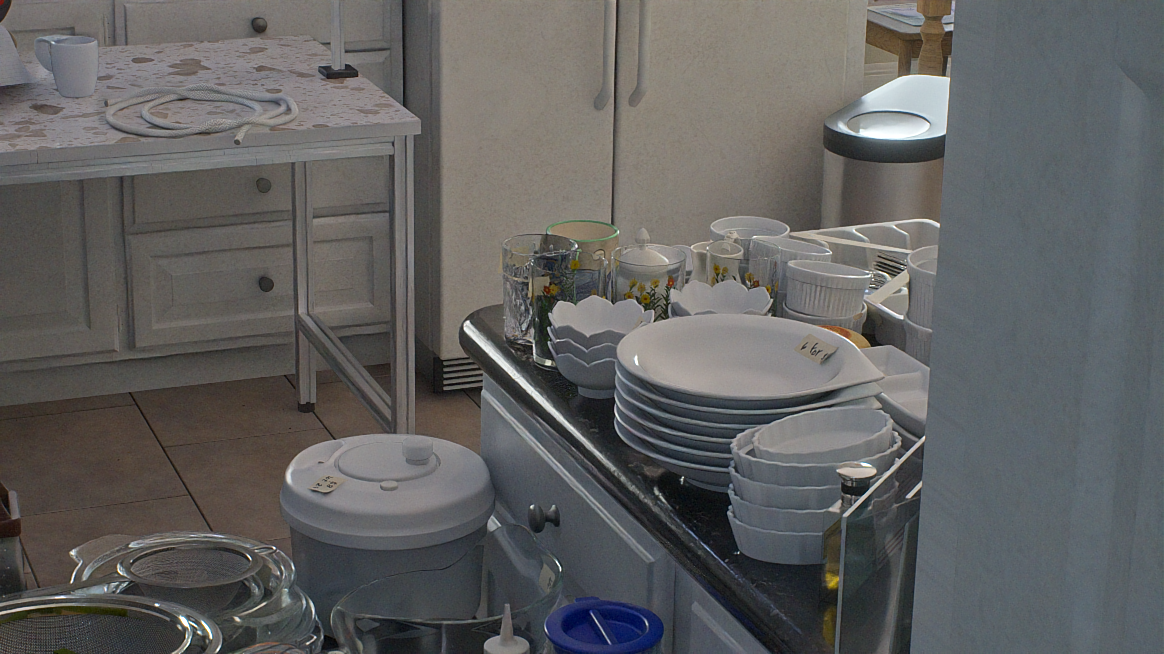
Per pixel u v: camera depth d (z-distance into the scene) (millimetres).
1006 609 1094
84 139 3911
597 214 4945
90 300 4818
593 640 2171
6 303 4757
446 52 4713
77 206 4754
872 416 2091
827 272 2612
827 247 2789
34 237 4736
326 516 2519
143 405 4938
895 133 4754
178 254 4858
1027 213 1041
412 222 4138
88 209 4758
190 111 4103
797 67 5010
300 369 4880
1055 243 1025
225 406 4941
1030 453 1062
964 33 1376
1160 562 990
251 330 4965
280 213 4915
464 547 2567
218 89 4197
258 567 2471
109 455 4677
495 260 4892
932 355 1450
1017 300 1056
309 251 4807
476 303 4907
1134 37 960
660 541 2168
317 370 5152
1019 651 1089
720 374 2256
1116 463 1019
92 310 4826
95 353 4865
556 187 4892
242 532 4339
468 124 4777
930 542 1477
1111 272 998
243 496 4496
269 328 4979
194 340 4926
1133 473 1002
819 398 2202
